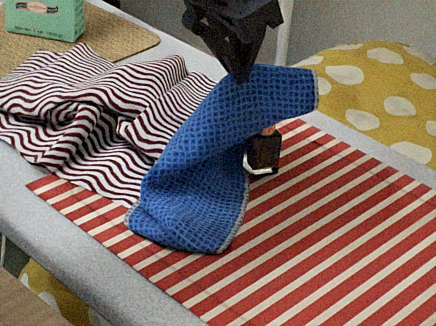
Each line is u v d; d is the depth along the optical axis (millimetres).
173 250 754
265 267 744
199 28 754
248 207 815
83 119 853
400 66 1847
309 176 866
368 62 1844
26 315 675
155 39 1099
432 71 1866
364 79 1791
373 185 860
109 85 889
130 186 826
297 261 754
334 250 770
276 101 795
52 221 779
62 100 866
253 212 809
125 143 886
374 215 818
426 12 2117
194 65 1053
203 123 784
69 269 733
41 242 757
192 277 726
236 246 765
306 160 890
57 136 878
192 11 750
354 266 753
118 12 1168
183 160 783
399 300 721
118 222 782
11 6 1064
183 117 895
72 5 1045
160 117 870
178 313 691
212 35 727
